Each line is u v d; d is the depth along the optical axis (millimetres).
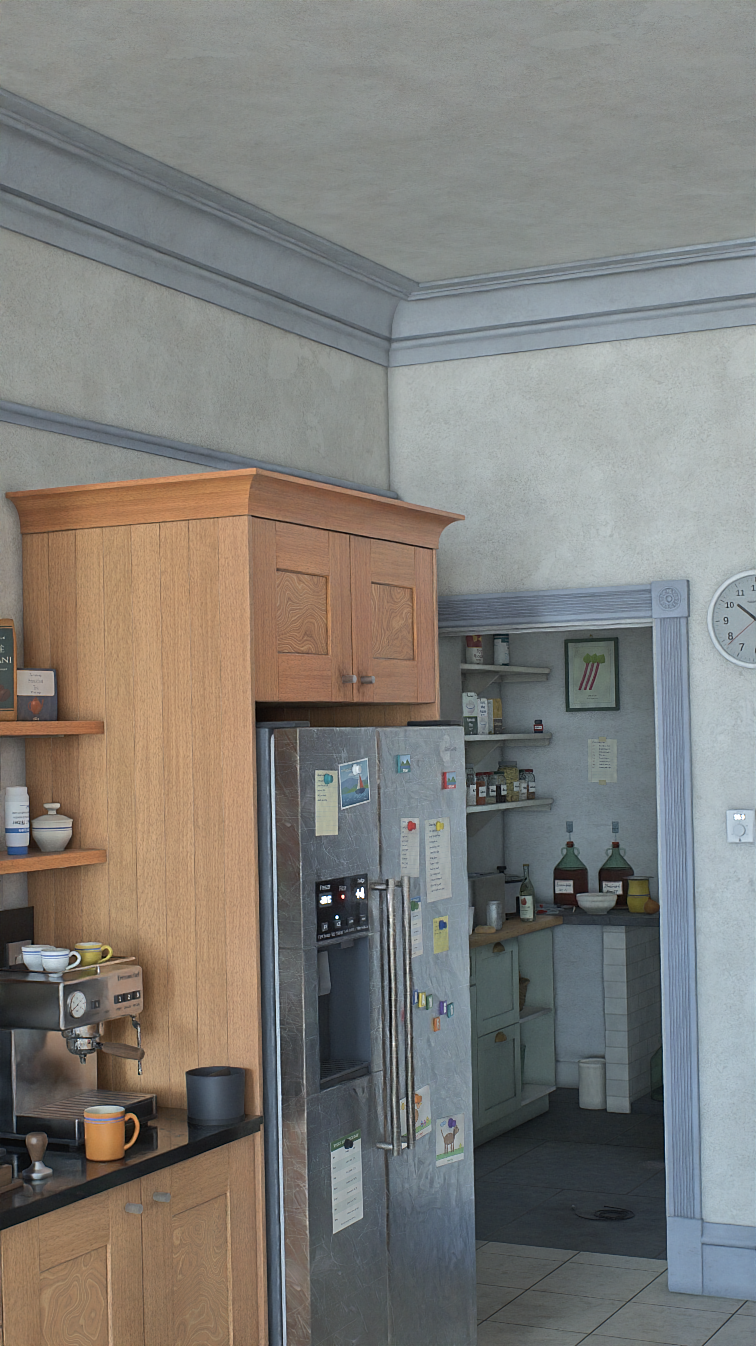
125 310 4917
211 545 4246
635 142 4579
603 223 5316
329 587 4548
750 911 5696
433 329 6185
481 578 6127
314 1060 4198
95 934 4369
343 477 5987
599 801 9096
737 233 5449
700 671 5784
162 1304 3813
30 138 4403
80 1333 3573
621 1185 7132
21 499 4443
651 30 3834
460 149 4610
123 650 4349
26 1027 3901
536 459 6047
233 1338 4052
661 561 5848
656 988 8862
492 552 6111
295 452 5711
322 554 4521
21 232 4507
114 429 4806
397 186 4915
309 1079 4174
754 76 4119
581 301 5944
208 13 3696
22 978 3933
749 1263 5649
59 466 4636
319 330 5847
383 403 6262
